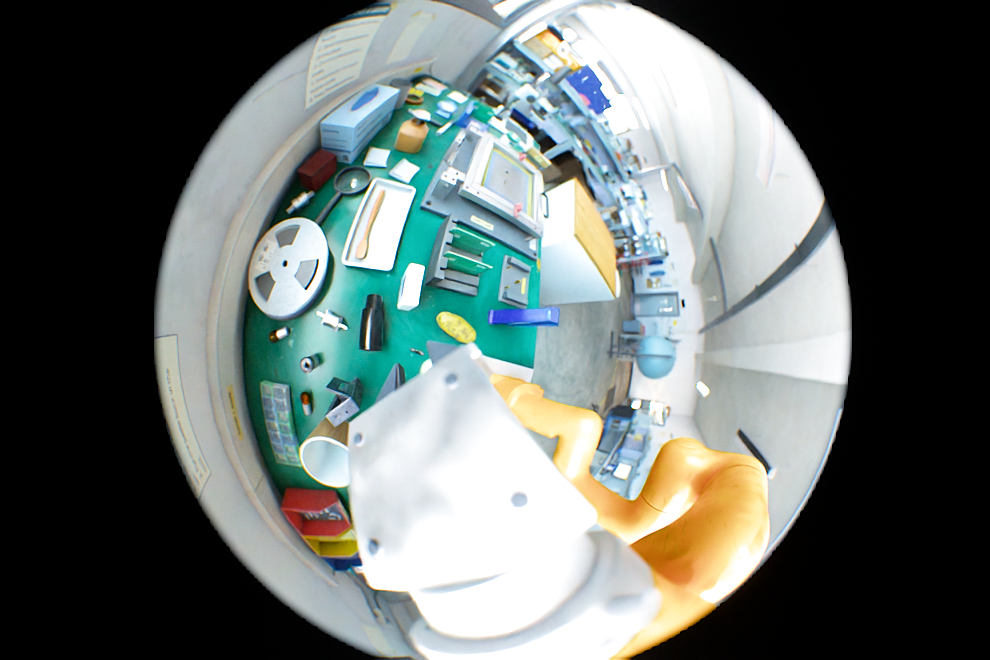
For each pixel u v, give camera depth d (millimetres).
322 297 206
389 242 283
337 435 156
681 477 79
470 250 383
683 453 94
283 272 127
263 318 116
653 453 2399
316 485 137
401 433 50
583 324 2491
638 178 3261
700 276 3372
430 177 320
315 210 162
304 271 157
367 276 264
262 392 99
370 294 250
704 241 2036
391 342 302
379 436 50
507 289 486
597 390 3094
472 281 398
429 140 291
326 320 197
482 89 809
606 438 3557
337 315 217
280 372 141
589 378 2741
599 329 2989
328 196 173
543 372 1849
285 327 148
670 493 79
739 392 1093
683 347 4305
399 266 306
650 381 5216
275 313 123
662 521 64
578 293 1347
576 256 914
